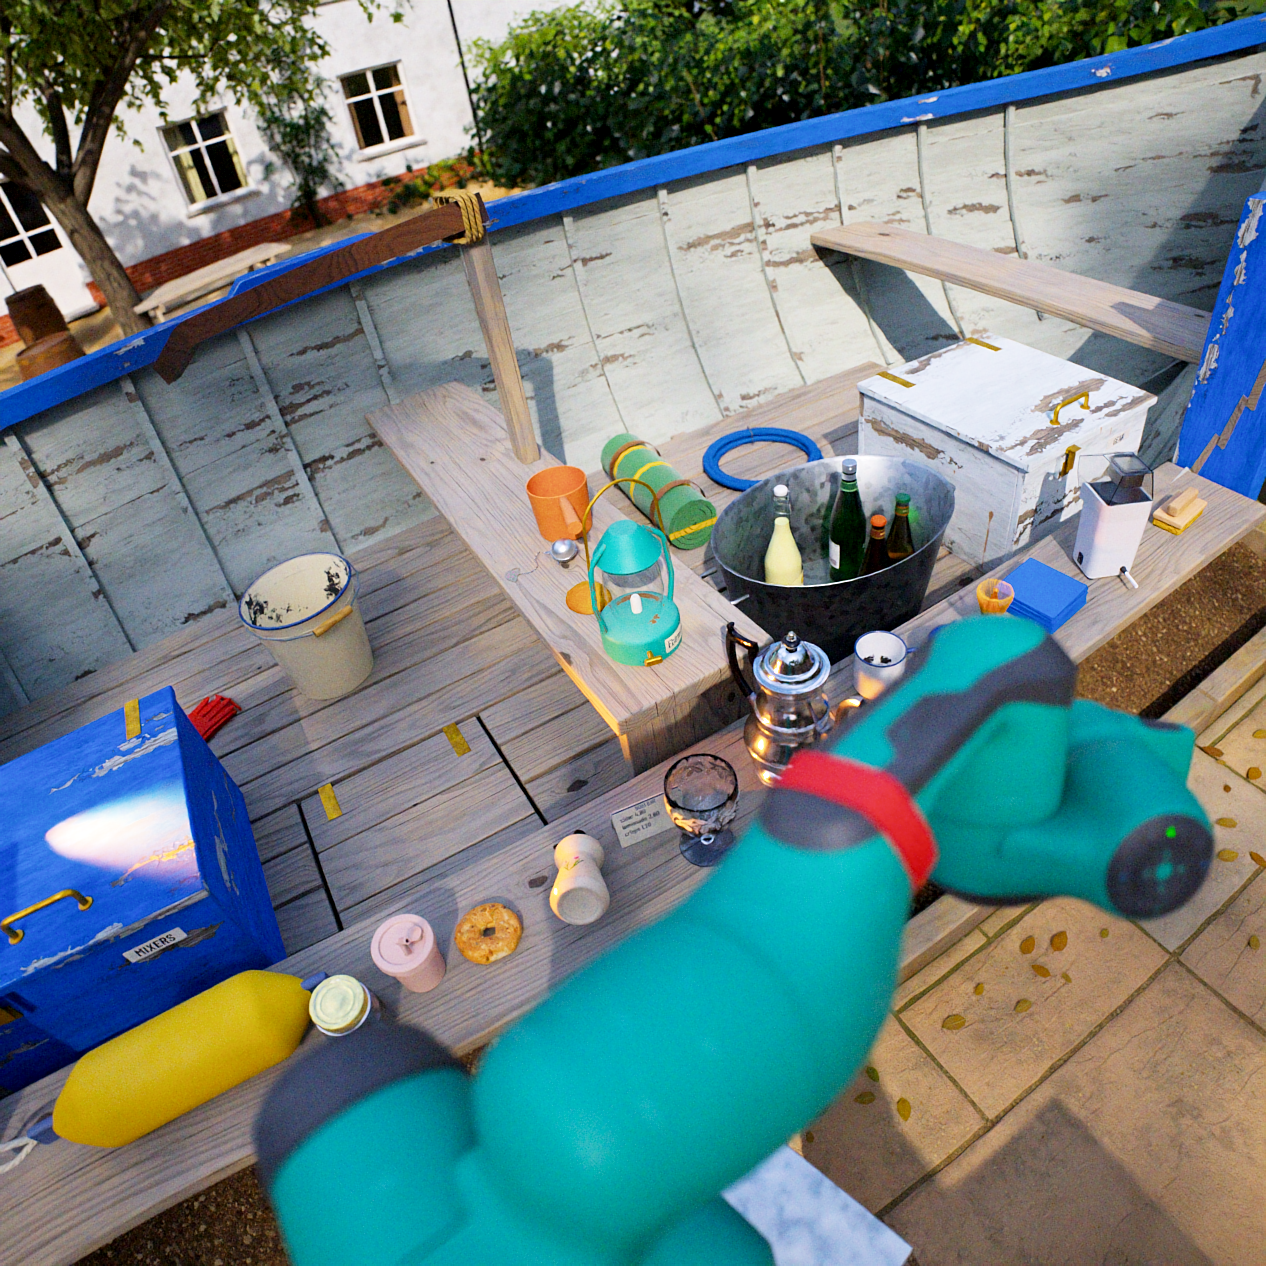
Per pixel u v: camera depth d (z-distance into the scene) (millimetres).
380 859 1371
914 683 424
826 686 1290
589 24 8395
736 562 1645
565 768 1468
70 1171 854
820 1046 284
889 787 342
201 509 2028
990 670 418
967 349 1830
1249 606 2305
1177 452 1581
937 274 2062
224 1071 859
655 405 2444
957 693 403
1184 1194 1271
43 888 1026
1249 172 2343
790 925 311
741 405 2508
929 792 359
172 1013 889
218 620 2011
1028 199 2492
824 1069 284
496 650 1746
